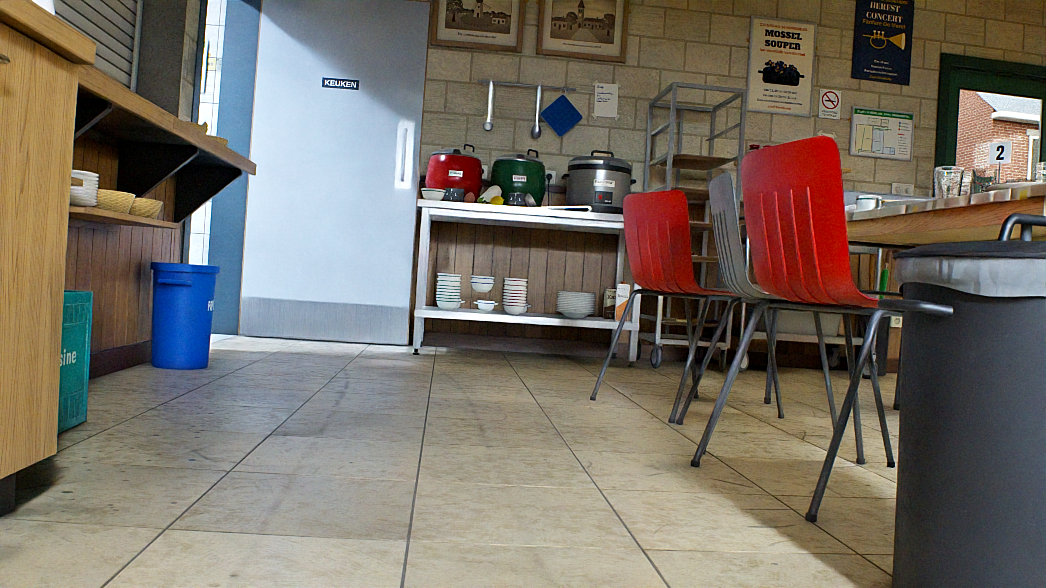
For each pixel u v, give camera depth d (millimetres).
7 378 1159
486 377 3646
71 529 1259
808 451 2368
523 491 1714
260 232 4784
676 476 1945
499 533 1418
